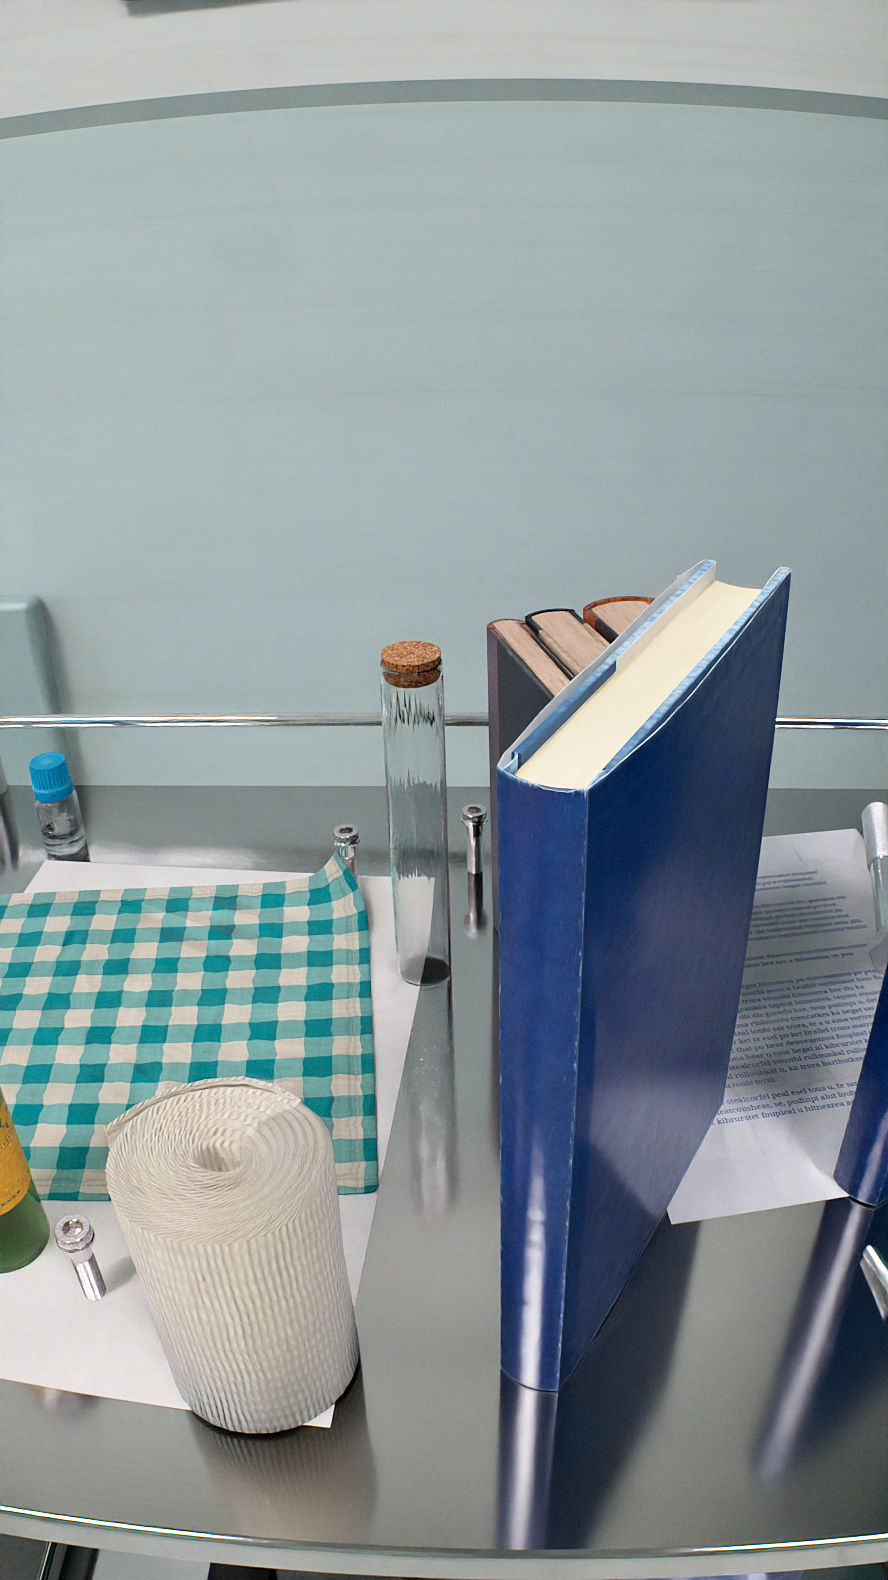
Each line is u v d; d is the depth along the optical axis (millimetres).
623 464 651
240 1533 304
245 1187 299
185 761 765
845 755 739
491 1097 458
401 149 567
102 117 560
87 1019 499
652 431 640
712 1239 394
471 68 544
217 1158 314
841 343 607
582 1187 300
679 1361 352
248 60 544
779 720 625
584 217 581
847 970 517
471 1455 326
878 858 566
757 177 564
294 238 594
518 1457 325
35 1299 375
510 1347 341
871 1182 396
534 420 641
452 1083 466
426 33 535
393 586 696
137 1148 311
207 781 772
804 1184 413
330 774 765
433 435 648
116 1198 292
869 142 548
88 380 638
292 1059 477
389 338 621
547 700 422
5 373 636
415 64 544
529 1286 319
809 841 608
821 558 673
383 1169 427
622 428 640
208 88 553
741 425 635
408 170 573
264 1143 310
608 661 286
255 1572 700
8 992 514
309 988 516
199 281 607
